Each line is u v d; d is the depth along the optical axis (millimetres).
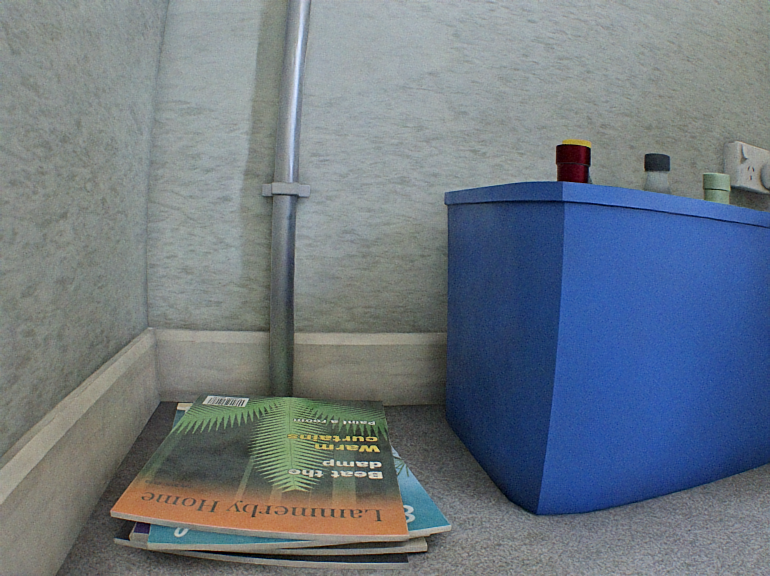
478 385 493
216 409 535
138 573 279
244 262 620
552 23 650
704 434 401
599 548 336
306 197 624
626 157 694
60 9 275
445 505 413
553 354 371
